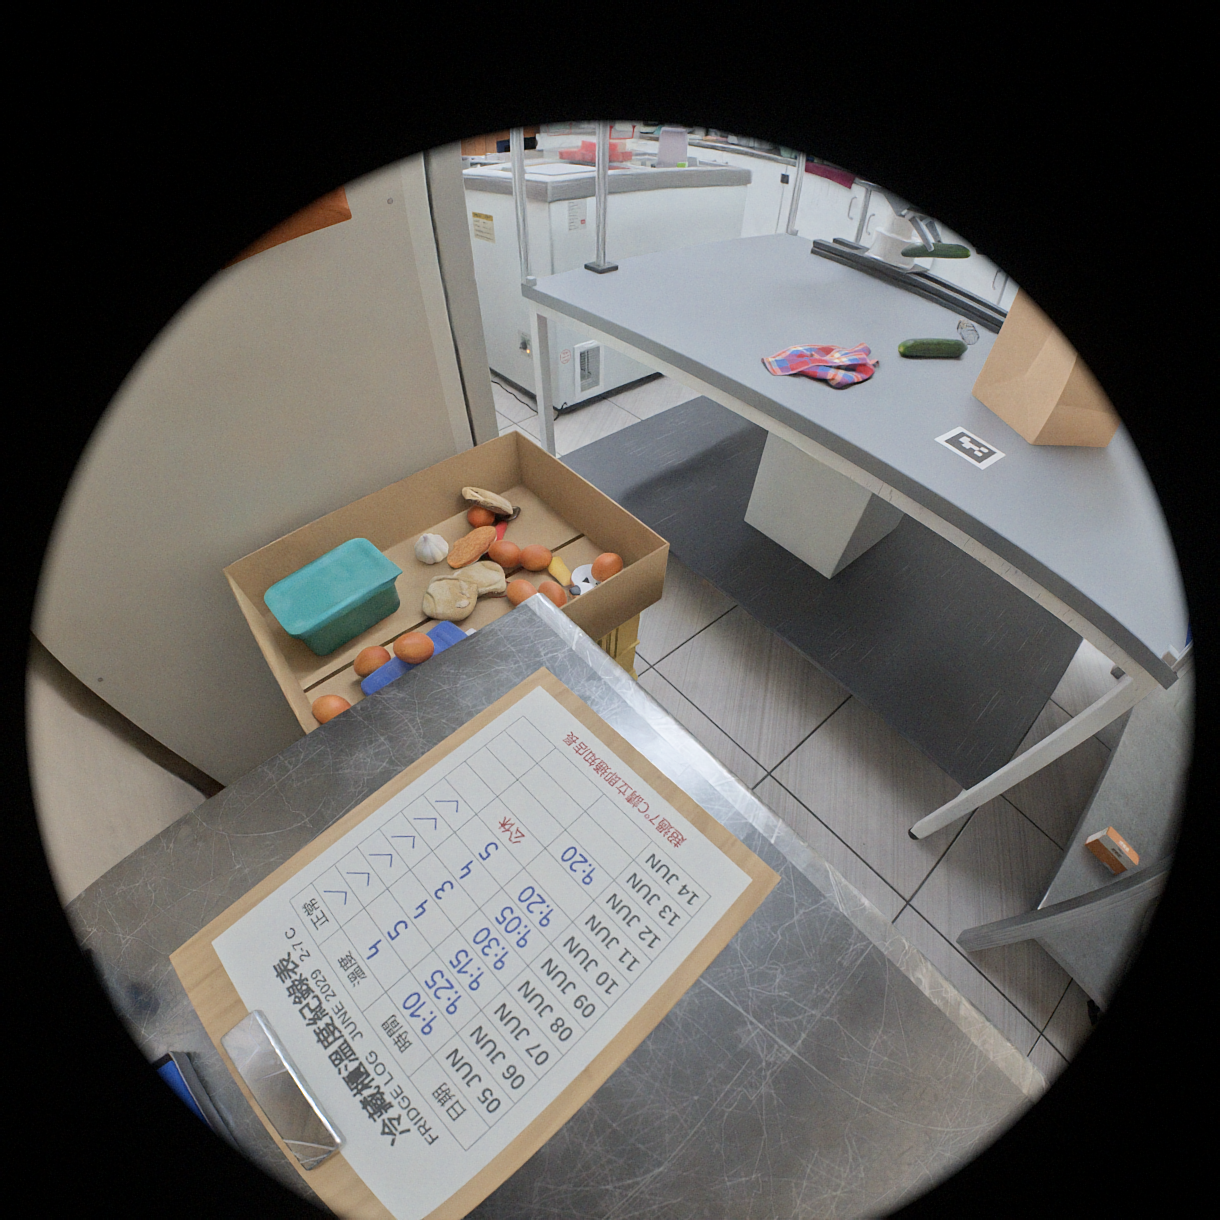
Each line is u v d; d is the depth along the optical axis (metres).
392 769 0.344
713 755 0.356
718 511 1.371
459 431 0.841
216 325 0.499
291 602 0.702
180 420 0.546
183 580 0.683
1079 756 1.248
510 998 0.270
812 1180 0.225
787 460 1.138
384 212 0.530
